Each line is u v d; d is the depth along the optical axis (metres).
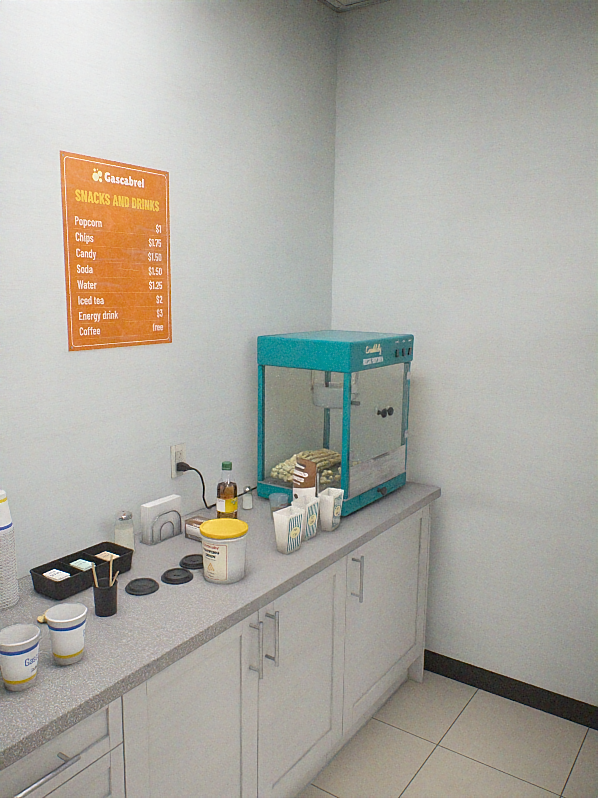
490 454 2.807
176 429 2.384
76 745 1.419
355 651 2.452
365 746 2.595
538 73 2.506
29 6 1.762
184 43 2.219
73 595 1.820
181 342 2.358
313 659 2.205
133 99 2.072
